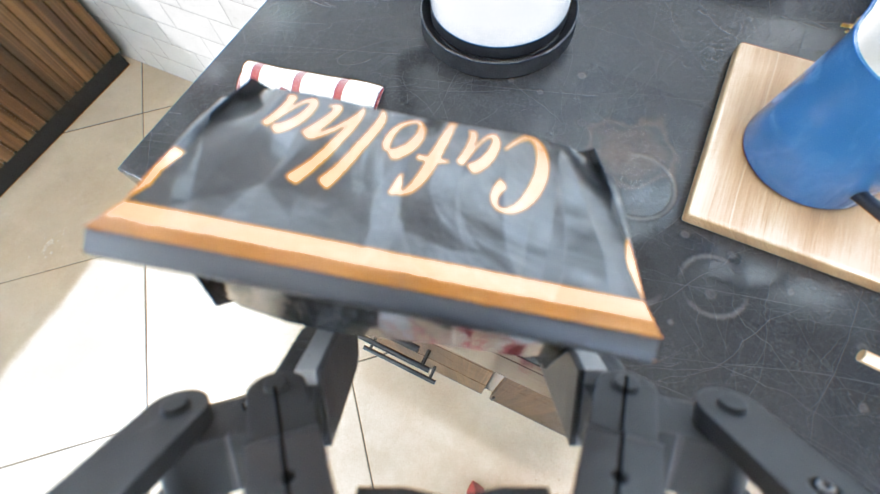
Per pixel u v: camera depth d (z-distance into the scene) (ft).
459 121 1.485
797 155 1.145
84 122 5.520
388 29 1.675
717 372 1.127
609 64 1.553
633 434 0.251
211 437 0.275
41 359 4.330
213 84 1.605
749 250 1.253
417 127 0.312
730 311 1.187
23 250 4.829
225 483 0.286
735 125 1.355
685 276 1.232
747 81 1.420
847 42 0.996
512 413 3.926
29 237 4.892
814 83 1.076
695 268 1.240
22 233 4.917
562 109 1.484
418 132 0.308
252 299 0.321
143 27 5.011
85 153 5.324
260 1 3.676
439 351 2.494
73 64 5.126
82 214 4.979
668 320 1.185
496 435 3.860
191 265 0.215
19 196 5.119
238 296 0.321
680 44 1.575
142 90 5.700
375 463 3.818
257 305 0.325
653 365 1.141
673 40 1.584
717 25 1.603
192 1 4.124
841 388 1.098
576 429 0.337
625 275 0.257
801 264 1.223
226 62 1.647
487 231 0.262
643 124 1.444
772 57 1.455
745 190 1.264
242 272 0.216
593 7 1.669
